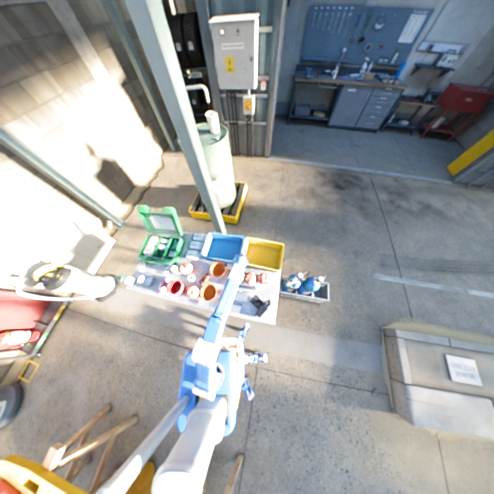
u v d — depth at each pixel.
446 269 1.735
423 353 1.245
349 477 1.009
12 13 1.054
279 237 2.062
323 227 2.109
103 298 1.740
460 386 1.114
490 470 0.949
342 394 1.258
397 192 2.388
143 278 1.071
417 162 2.761
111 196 2.314
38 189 1.479
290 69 3.063
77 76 1.583
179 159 3.076
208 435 0.477
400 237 1.981
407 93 2.946
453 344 1.242
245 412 1.237
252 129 2.554
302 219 2.189
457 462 0.991
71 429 1.193
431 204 2.241
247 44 1.533
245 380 1.195
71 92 1.568
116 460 1.099
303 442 1.124
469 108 2.542
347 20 2.315
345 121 3.250
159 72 0.568
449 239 1.931
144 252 1.125
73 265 1.659
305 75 2.715
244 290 1.025
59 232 1.482
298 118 3.764
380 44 2.458
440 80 2.649
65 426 1.202
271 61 1.752
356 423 1.158
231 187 1.972
